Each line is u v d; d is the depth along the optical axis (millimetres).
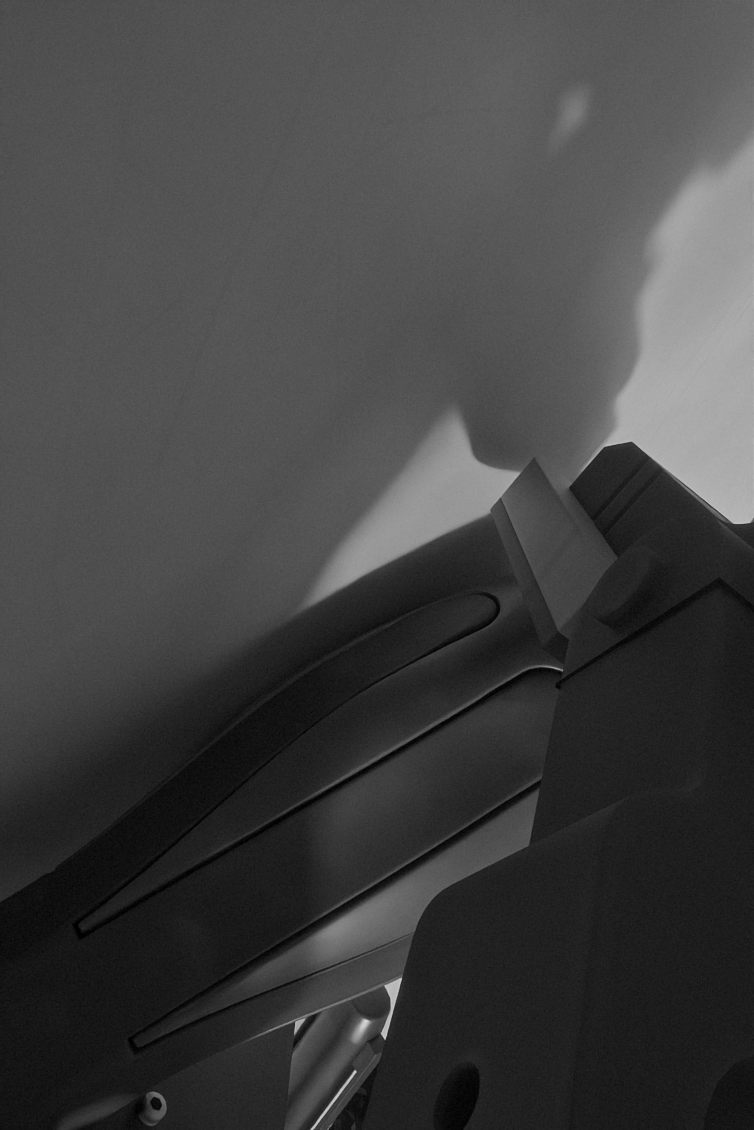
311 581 100
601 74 79
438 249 80
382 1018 184
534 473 92
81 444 71
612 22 76
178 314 69
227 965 86
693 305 110
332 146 68
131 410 72
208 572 89
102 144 58
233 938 87
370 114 68
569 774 51
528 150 79
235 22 59
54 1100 82
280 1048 114
